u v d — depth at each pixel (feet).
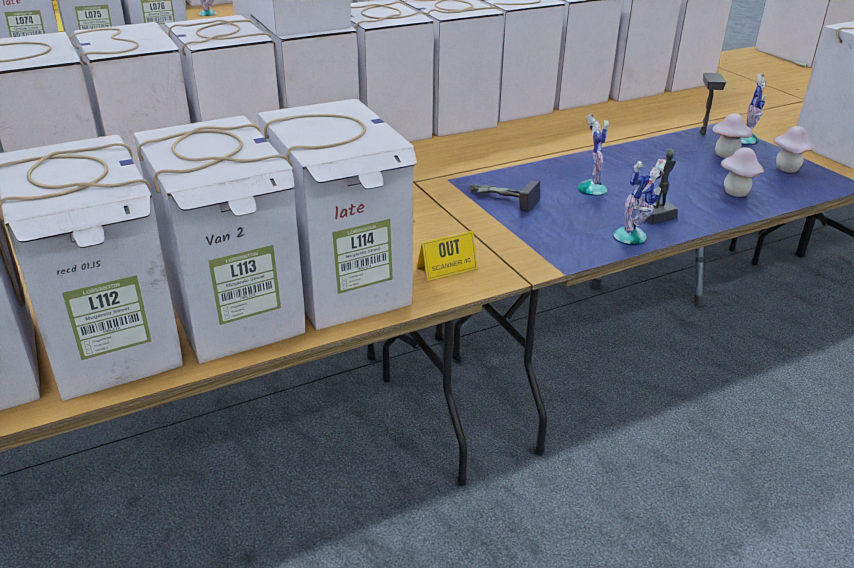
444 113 9.270
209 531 7.304
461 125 9.459
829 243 12.128
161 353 5.491
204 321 5.506
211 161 5.271
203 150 5.486
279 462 8.059
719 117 10.072
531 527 7.391
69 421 5.185
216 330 5.590
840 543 7.278
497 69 9.299
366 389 9.052
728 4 10.611
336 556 7.085
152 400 5.502
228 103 7.984
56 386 5.426
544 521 7.453
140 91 7.601
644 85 10.604
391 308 6.256
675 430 8.537
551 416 8.702
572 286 10.985
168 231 5.341
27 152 5.418
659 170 7.003
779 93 10.906
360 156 5.432
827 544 7.267
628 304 10.618
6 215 4.628
